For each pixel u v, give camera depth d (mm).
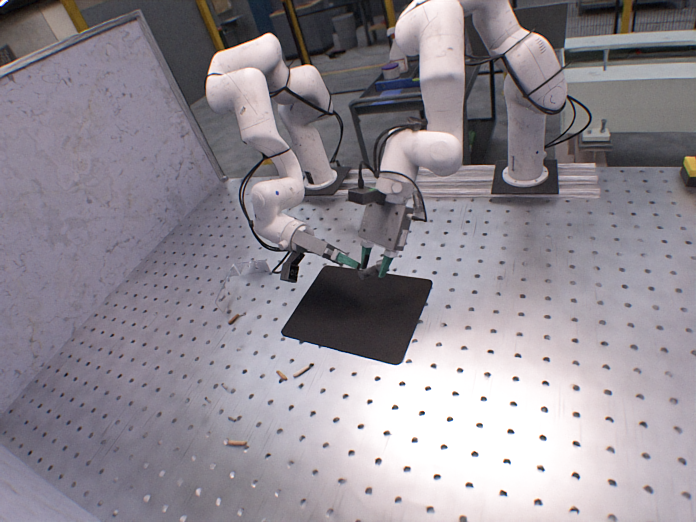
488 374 708
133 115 1270
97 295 1198
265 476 662
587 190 980
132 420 826
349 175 1388
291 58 7339
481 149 2643
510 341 737
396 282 933
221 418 776
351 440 674
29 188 991
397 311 865
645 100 1610
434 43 671
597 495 508
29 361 1010
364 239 814
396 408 710
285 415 745
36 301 1025
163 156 1399
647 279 750
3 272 943
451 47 667
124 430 810
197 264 1230
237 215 1402
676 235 810
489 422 634
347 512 585
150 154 1347
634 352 648
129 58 1232
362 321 870
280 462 675
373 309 888
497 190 1065
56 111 1037
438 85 696
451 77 677
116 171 1232
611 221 898
